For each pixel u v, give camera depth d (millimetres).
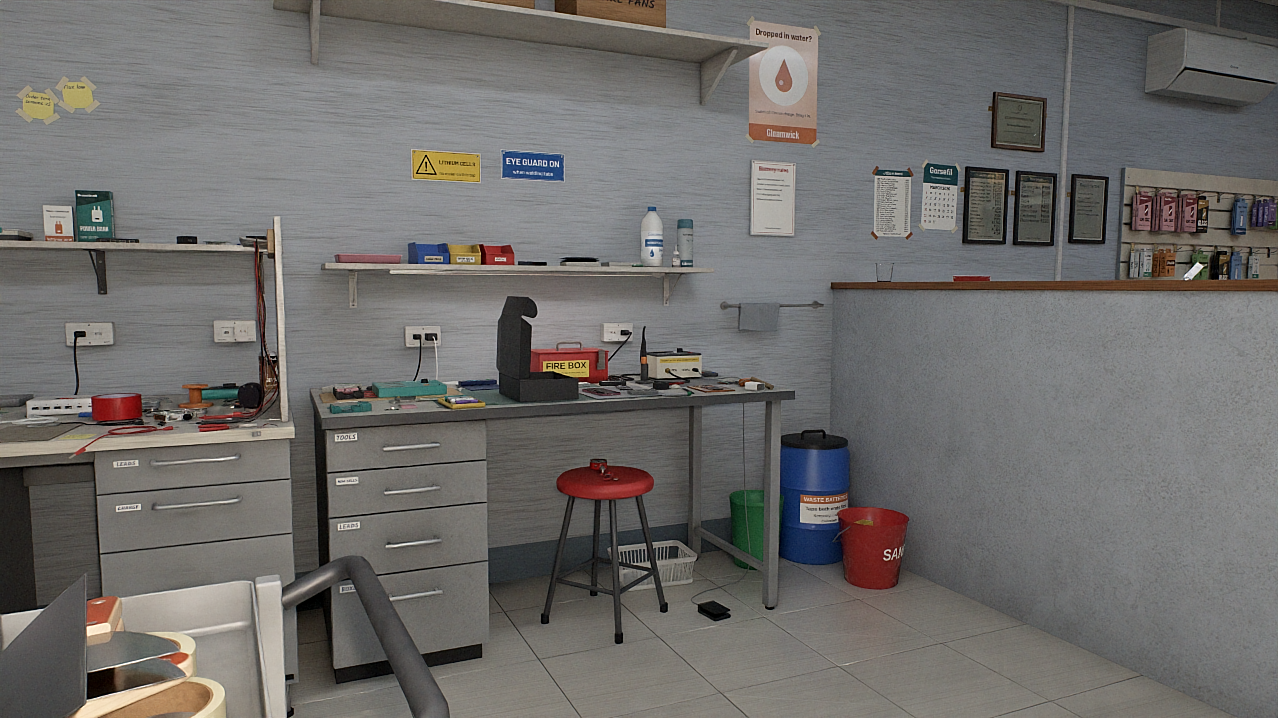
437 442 2342
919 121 3783
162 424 2044
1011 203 4058
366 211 2844
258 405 2273
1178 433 2291
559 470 3215
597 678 2384
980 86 3913
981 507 2940
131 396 2147
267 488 2054
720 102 3361
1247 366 2123
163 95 2571
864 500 3524
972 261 3988
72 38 2464
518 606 2918
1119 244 4382
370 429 2264
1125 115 4332
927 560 3194
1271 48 4462
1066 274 4257
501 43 2981
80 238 2469
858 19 3599
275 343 2763
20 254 2458
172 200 2606
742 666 2461
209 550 2013
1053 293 2639
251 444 2031
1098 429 2513
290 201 2744
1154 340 2344
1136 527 2413
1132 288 2382
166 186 2596
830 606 2927
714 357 3453
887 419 3373
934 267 3895
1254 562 2124
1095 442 2523
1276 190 4883
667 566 3309
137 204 2568
